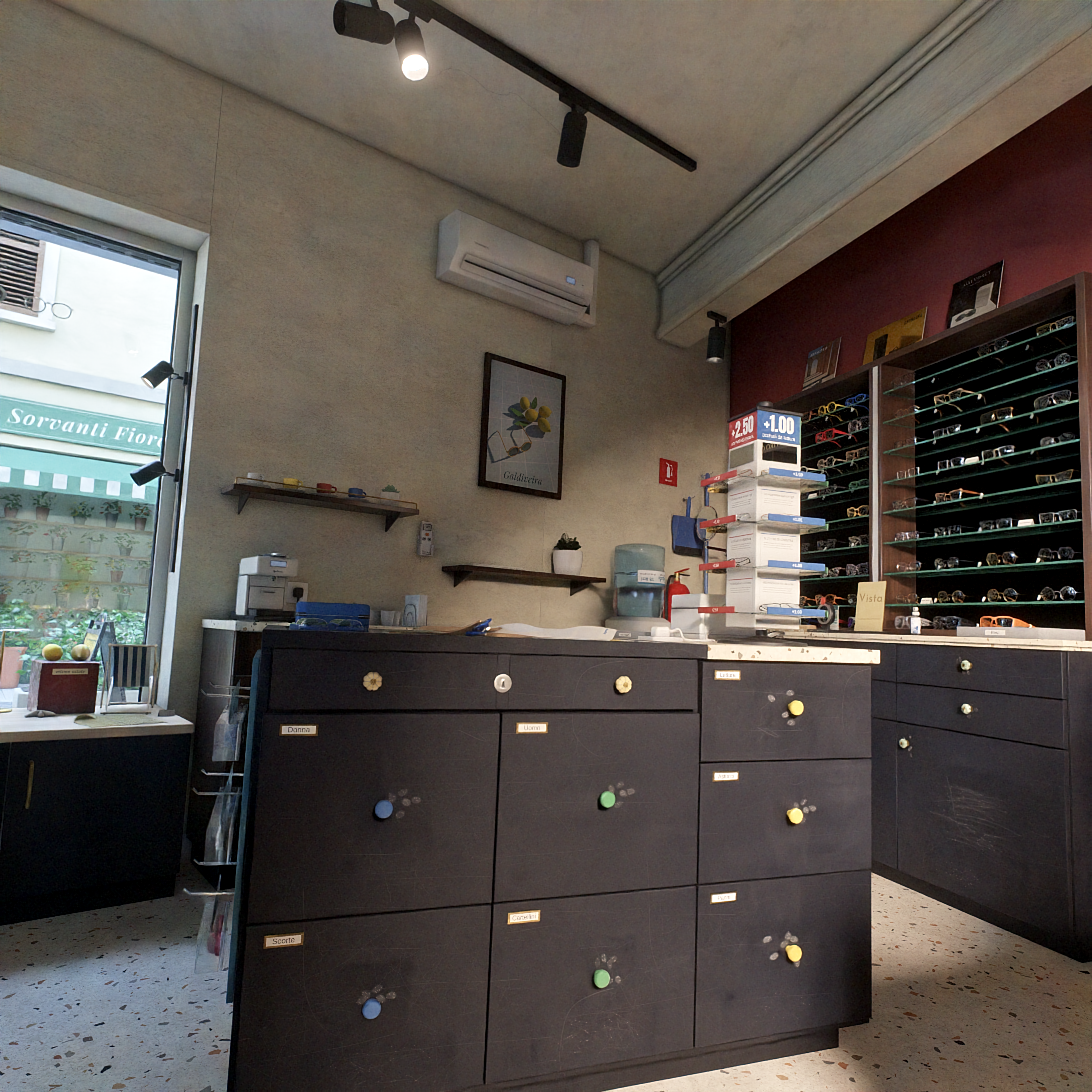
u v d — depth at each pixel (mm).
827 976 1603
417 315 3471
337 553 3174
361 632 1328
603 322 4198
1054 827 2215
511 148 3345
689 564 4531
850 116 2981
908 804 2720
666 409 4478
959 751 2536
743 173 3459
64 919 2201
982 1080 1575
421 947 1321
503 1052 1356
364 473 3268
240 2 2607
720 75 2858
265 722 1263
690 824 1520
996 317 2796
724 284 3776
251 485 2853
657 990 1467
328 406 3184
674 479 4481
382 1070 1283
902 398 3343
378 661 1335
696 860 1519
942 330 3292
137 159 2780
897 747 2787
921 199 3459
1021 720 2336
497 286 3602
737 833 1556
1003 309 2757
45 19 2623
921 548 3270
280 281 3085
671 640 1842
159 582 2921
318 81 2976
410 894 1322
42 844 2168
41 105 2602
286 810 1264
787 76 2849
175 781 2389
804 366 4166
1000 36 2385
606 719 1476
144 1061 1524
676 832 1508
